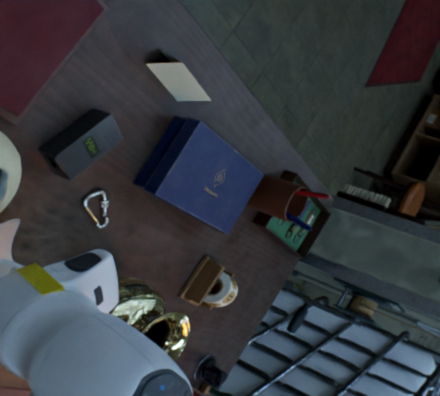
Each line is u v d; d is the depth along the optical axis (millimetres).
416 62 4084
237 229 1050
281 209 954
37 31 557
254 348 2298
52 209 684
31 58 564
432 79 4526
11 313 422
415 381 2291
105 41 646
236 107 898
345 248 1386
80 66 633
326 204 1329
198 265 991
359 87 3488
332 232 1417
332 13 2892
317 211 1290
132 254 838
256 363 2198
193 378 1149
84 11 591
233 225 940
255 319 1271
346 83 3326
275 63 2663
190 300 978
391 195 4387
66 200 696
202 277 981
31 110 605
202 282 976
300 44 2768
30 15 543
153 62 719
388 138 4228
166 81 739
